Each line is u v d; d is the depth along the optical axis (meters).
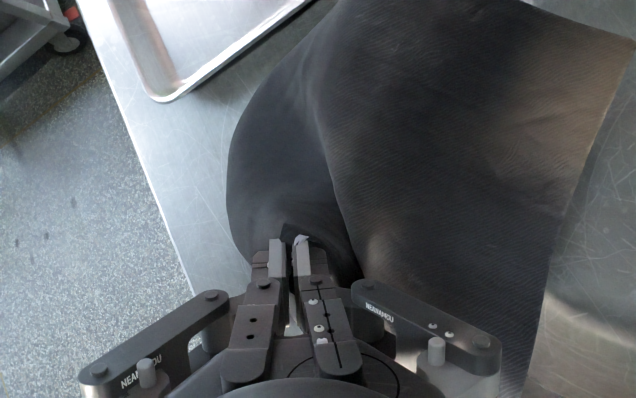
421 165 0.272
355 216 0.272
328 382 0.132
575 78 0.270
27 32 1.374
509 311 0.257
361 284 0.215
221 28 0.444
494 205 0.273
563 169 0.271
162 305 1.383
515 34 0.274
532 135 0.275
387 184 0.269
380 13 0.270
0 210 1.612
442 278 0.259
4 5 1.209
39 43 1.364
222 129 0.443
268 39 0.429
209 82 0.449
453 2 0.271
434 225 0.267
